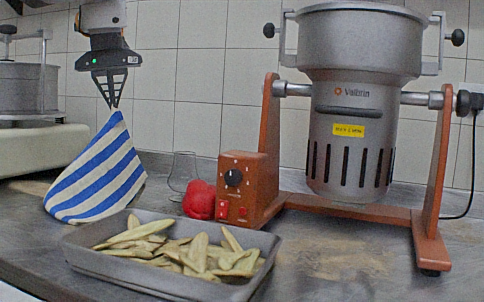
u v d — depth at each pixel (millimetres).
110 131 713
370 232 689
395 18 520
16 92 877
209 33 1017
